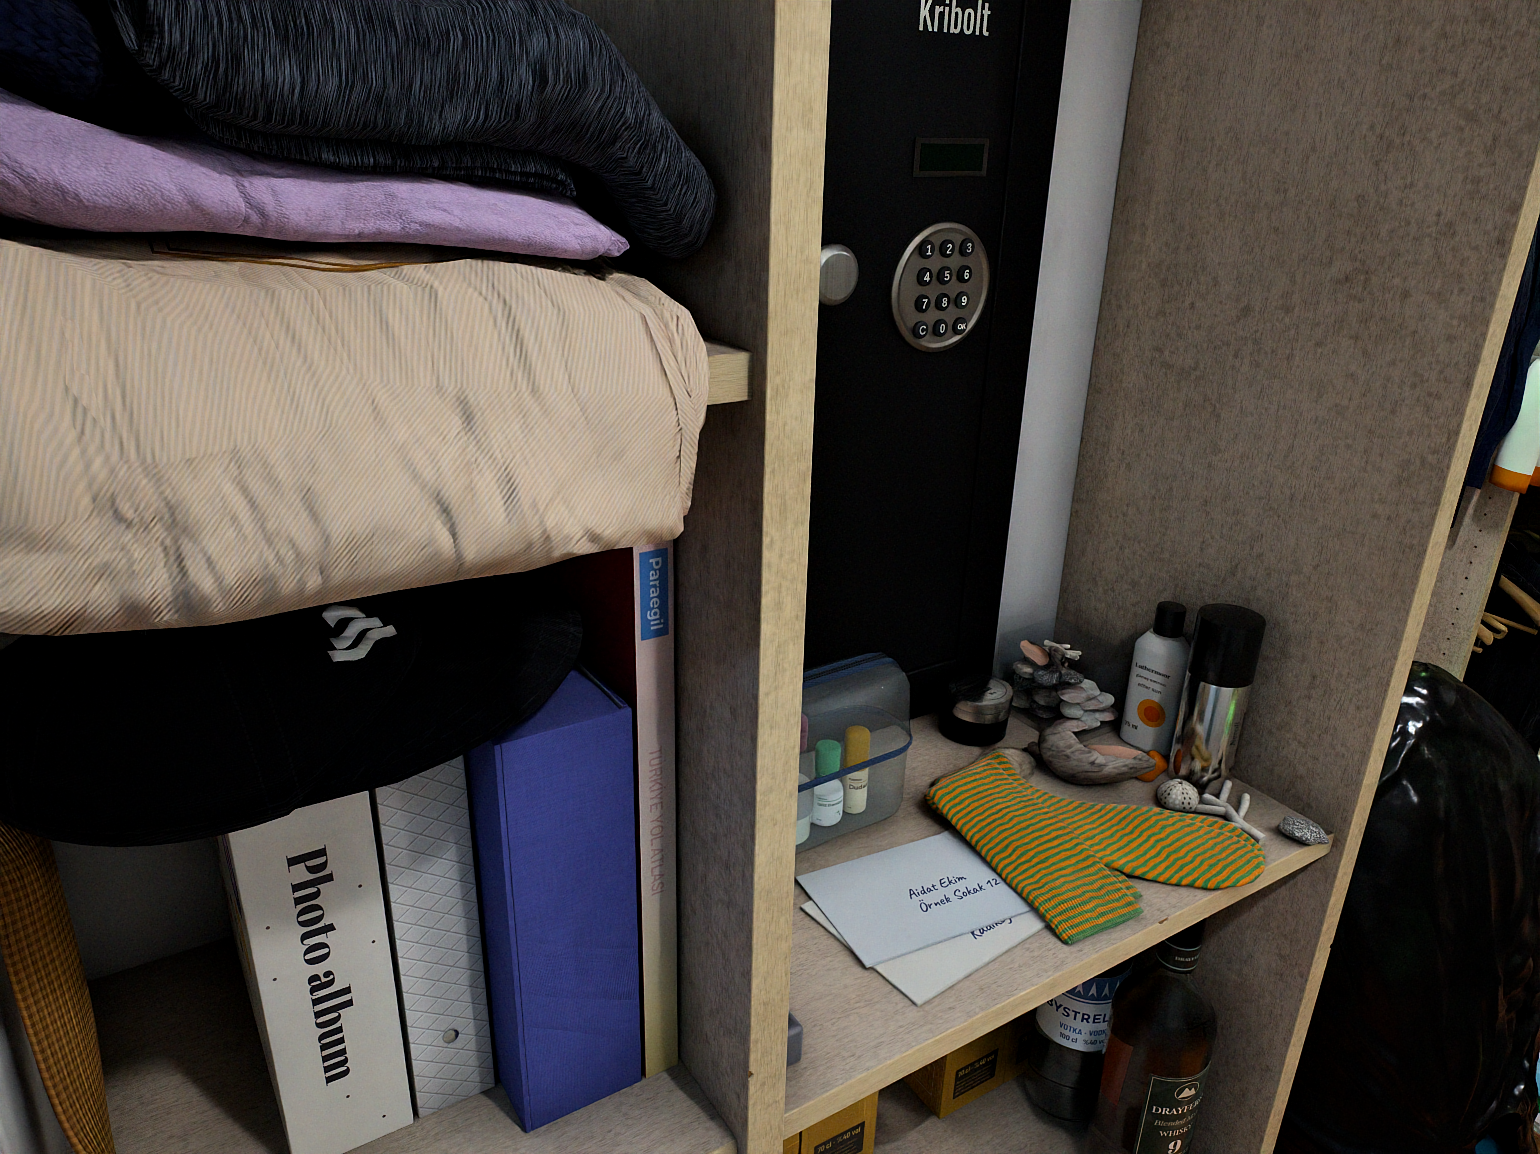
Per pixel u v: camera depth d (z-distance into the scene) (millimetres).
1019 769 877
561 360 322
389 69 314
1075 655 969
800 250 392
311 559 281
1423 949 1056
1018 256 842
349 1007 524
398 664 474
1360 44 703
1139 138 855
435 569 297
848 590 867
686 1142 563
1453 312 686
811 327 406
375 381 295
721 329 424
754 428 417
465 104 330
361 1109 549
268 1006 501
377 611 464
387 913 532
